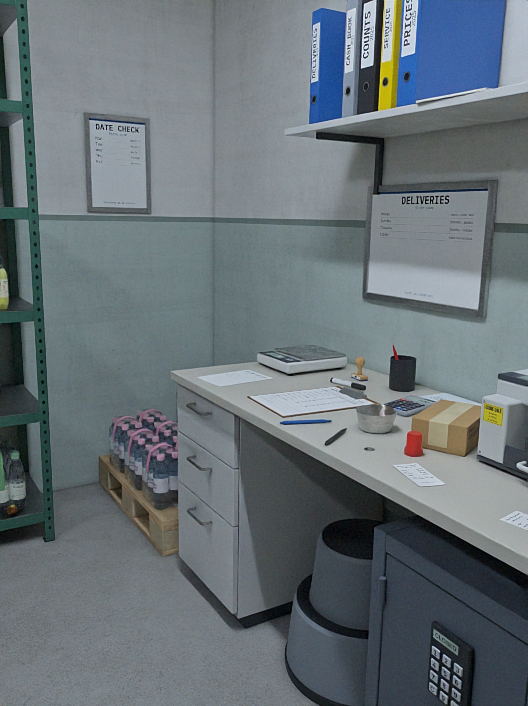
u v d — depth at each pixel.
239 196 3.057
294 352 2.344
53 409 3.074
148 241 3.156
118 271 3.109
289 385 2.109
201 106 3.165
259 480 2.025
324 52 1.972
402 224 2.140
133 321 3.191
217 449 2.057
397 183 2.153
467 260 1.922
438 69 1.672
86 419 3.163
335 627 1.779
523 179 1.745
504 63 1.765
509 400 1.409
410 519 1.455
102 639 2.053
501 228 1.819
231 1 2.962
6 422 2.487
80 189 2.953
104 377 3.170
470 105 1.540
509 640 1.133
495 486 1.337
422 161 2.050
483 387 1.922
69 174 2.918
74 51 2.836
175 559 2.534
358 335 2.396
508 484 1.348
